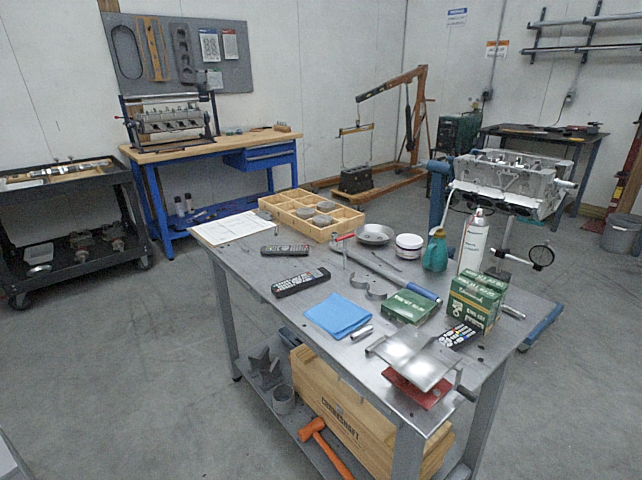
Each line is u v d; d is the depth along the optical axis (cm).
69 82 262.0
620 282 256.2
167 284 265.0
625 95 312.7
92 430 158.7
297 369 145.8
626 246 288.5
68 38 253.4
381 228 135.5
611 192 341.6
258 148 312.6
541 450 146.8
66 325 224.5
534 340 189.7
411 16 447.6
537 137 314.5
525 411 163.3
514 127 363.6
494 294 81.5
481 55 396.4
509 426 156.7
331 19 385.5
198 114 280.6
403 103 496.0
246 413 165.1
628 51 302.8
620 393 171.1
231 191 378.6
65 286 265.2
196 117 281.6
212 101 311.6
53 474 141.7
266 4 335.1
